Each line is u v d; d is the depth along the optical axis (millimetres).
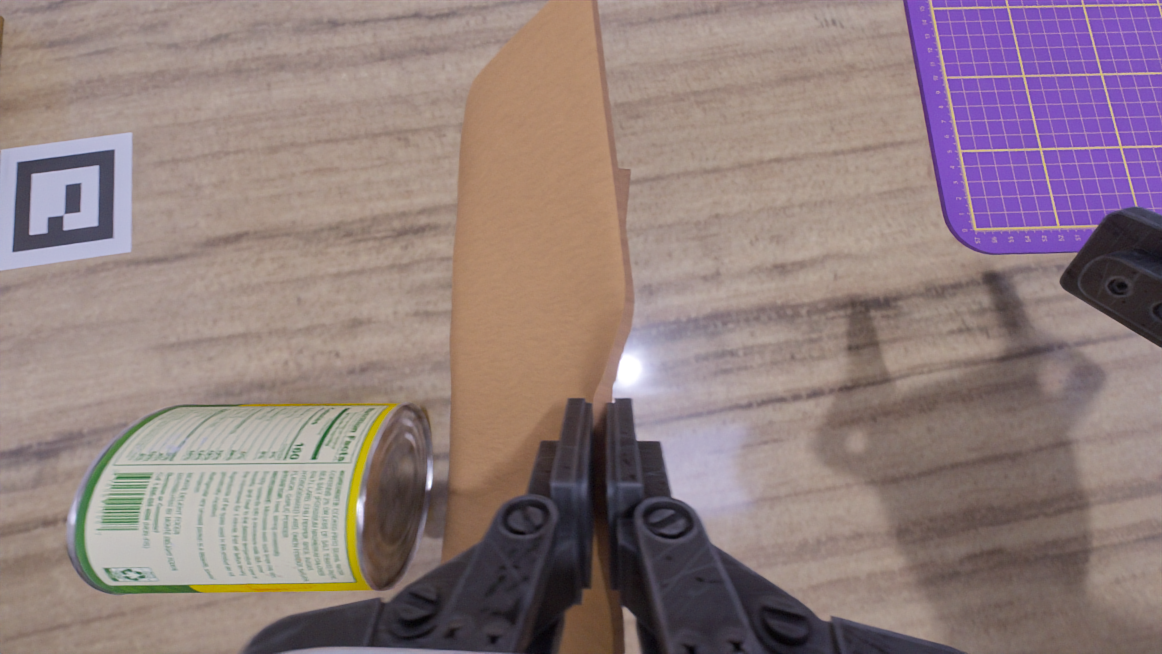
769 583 67
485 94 177
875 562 214
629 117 253
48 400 222
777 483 220
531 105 156
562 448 93
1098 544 217
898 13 267
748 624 56
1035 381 230
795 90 257
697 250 240
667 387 227
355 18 261
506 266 167
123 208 240
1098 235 132
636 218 242
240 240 238
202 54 256
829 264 239
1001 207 243
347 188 243
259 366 226
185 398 223
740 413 225
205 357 227
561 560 77
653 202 244
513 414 165
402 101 253
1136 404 228
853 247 241
